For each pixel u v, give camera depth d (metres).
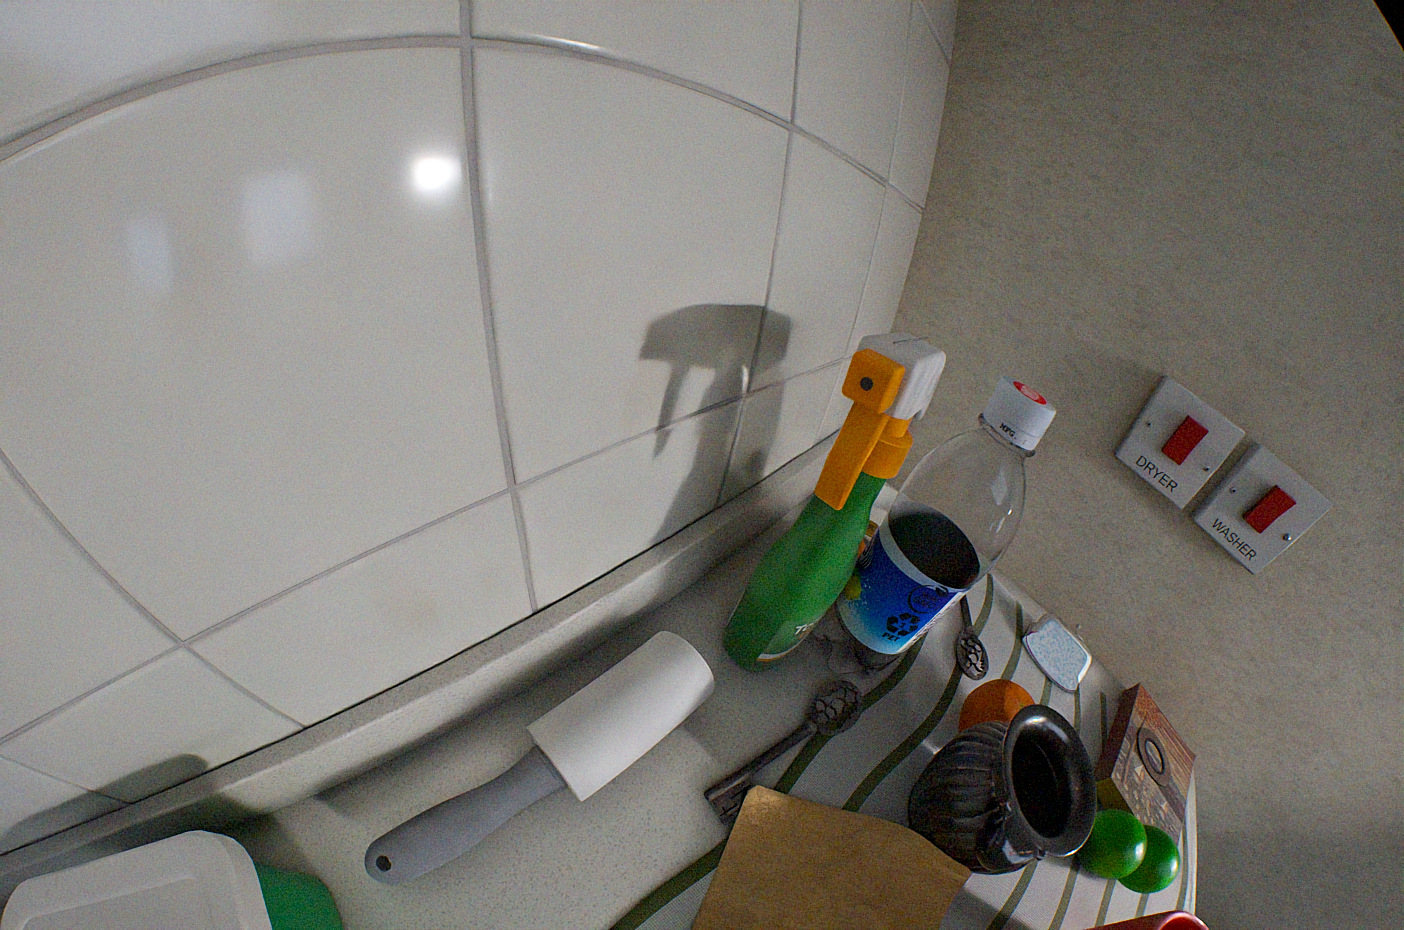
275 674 0.132
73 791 0.070
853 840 0.154
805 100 0.108
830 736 0.207
